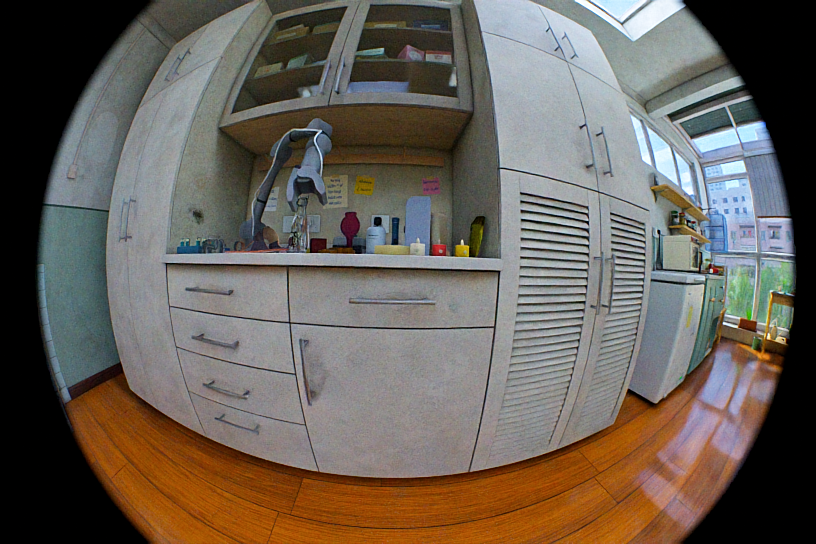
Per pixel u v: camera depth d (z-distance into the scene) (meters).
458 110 0.738
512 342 0.611
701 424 0.353
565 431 0.669
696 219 1.409
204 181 0.656
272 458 0.575
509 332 0.607
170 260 0.478
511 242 0.590
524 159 0.579
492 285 0.593
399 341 0.582
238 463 0.552
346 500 0.539
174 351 0.517
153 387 0.505
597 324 0.640
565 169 0.592
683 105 0.730
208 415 0.543
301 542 0.303
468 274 0.586
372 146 1.064
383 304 0.573
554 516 0.390
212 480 0.394
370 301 0.526
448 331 0.591
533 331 0.624
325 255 0.528
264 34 0.600
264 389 0.559
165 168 0.466
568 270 0.624
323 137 0.636
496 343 0.606
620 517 0.235
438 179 1.103
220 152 0.713
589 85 0.584
